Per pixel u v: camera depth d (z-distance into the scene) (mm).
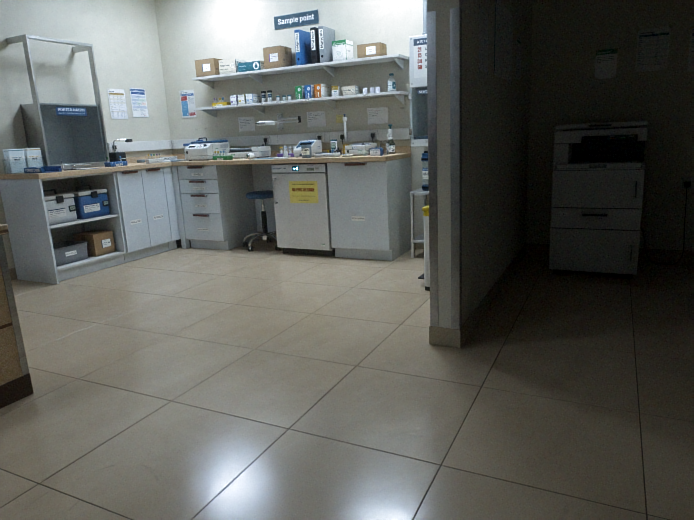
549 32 4150
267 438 1965
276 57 4990
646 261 4187
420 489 1645
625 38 3938
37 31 4630
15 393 2341
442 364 2517
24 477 1801
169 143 6007
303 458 1832
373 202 4493
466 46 2481
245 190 5577
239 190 5487
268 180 5586
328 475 1734
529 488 1626
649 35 3868
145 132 5754
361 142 5056
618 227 3664
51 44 4750
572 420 1989
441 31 2391
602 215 3666
